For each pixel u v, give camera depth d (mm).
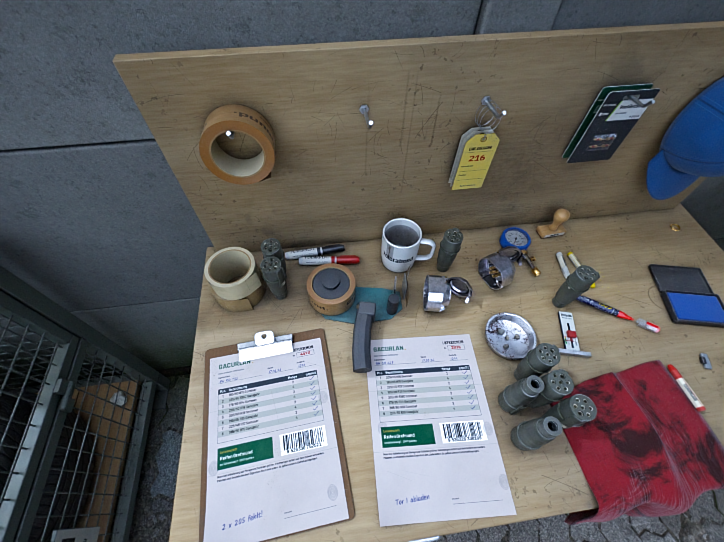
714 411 617
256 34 514
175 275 966
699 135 605
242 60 468
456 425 600
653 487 546
